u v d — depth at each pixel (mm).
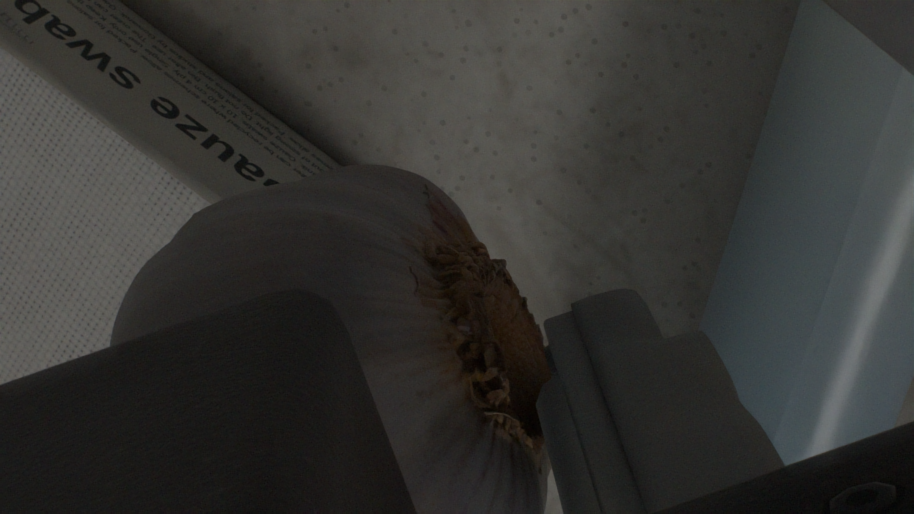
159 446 73
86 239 364
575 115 362
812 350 305
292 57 375
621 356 159
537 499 176
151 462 72
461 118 369
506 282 191
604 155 364
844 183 292
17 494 74
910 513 92
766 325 307
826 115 290
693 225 365
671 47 351
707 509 101
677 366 152
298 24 371
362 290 172
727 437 134
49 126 355
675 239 367
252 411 74
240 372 80
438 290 177
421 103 371
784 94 297
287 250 172
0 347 381
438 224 188
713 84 351
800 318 303
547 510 402
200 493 66
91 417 81
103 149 353
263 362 80
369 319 170
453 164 374
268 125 374
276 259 171
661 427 140
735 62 348
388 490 87
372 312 171
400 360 168
